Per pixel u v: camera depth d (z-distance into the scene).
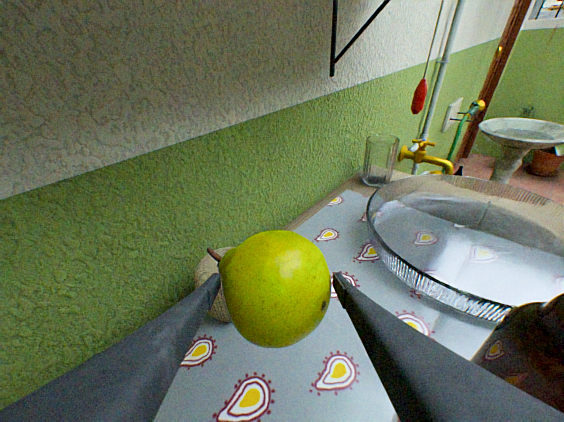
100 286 0.266
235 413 0.233
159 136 0.255
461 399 0.060
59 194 0.213
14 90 0.174
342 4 0.385
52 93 0.188
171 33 0.231
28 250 0.211
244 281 0.125
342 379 0.250
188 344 0.097
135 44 0.214
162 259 0.311
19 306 0.221
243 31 0.282
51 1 0.172
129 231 0.268
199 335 0.297
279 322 0.122
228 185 0.346
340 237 0.425
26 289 0.220
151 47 0.223
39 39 0.174
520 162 1.462
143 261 0.293
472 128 2.390
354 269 0.365
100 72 0.204
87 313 0.267
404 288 0.333
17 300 0.218
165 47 0.231
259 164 0.376
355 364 0.261
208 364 0.270
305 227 0.453
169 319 0.095
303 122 0.417
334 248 0.404
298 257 0.131
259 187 0.395
